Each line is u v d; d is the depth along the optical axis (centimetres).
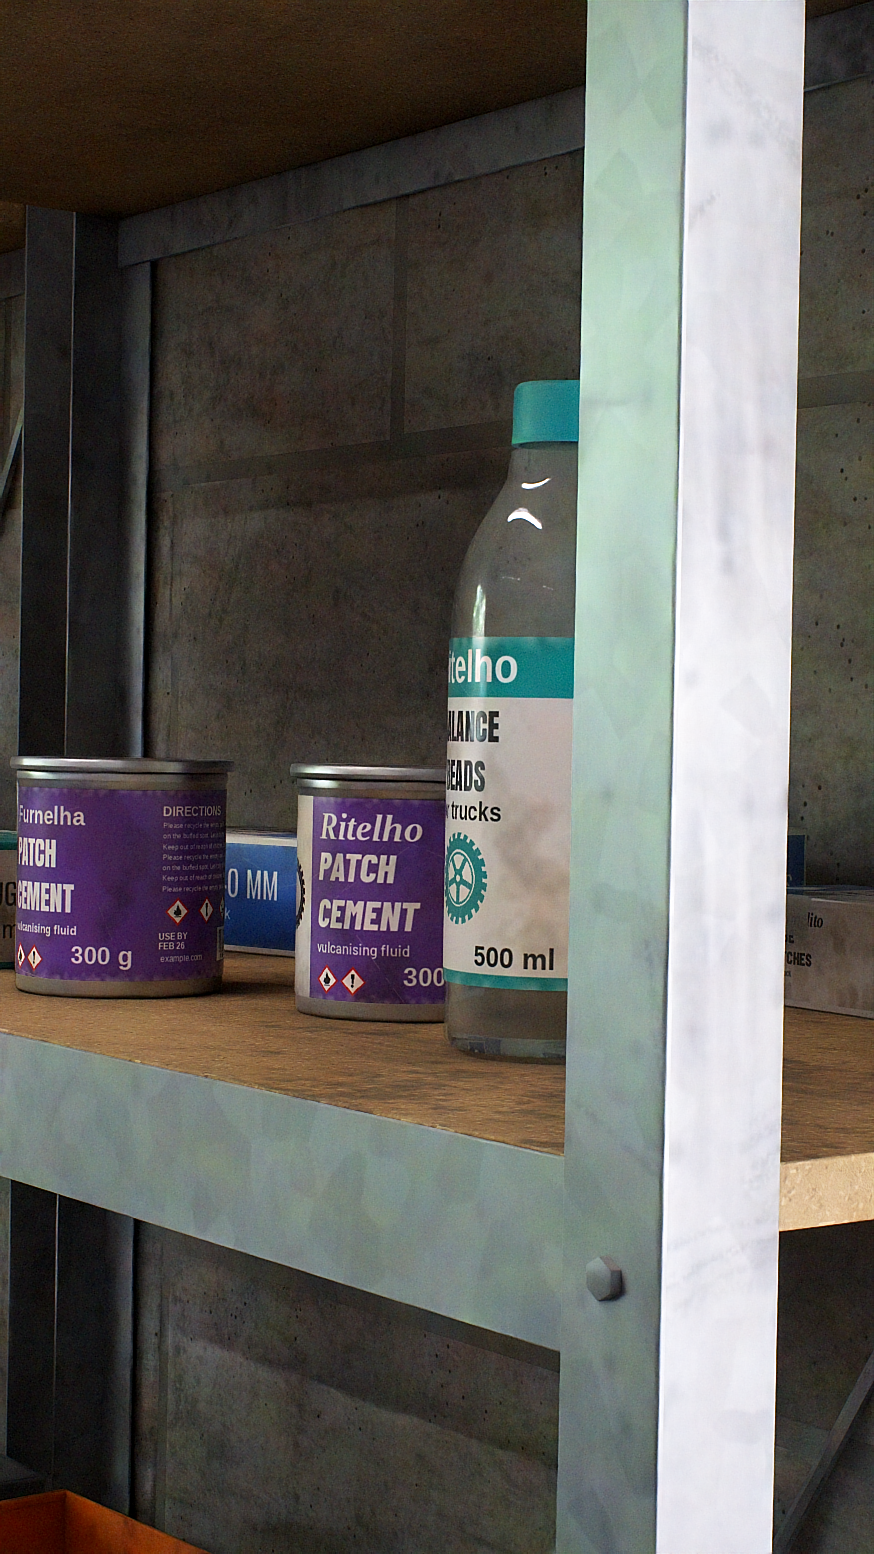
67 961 94.8
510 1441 132.6
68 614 161.5
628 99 59.7
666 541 58.6
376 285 142.5
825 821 114.9
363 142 140.4
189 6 114.6
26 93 131.0
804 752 116.0
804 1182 61.5
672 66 58.5
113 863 94.5
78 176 150.5
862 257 113.5
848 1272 113.6
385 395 141.8
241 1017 89.5
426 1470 138.2
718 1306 59.6
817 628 115.4
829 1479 114.6
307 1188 70.3
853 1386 113.3
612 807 60.0
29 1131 82.9
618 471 59.9
